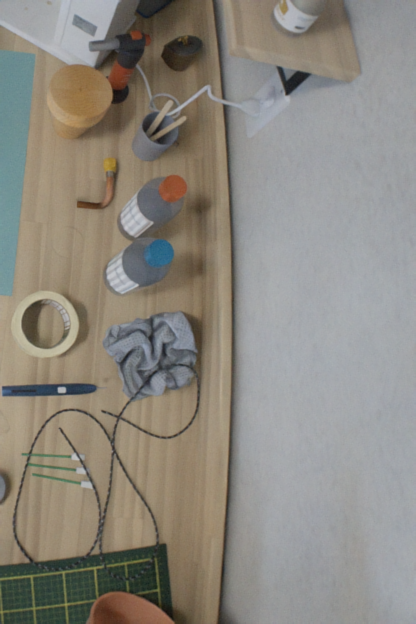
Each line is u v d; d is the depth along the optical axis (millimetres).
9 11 866
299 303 525
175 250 755
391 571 324
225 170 728
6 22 858
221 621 545
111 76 792
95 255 747
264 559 492
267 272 607
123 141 813
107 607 575
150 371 687
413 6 380
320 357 472
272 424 537
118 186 786
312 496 439
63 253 746
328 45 459
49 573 597
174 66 857
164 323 688
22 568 598
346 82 476
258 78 683
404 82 390
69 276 735
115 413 673
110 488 636
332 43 460
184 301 730
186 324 656
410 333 357
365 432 387
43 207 768
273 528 490
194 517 621
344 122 476
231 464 612
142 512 630
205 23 833
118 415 670
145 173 796
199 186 794
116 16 723
